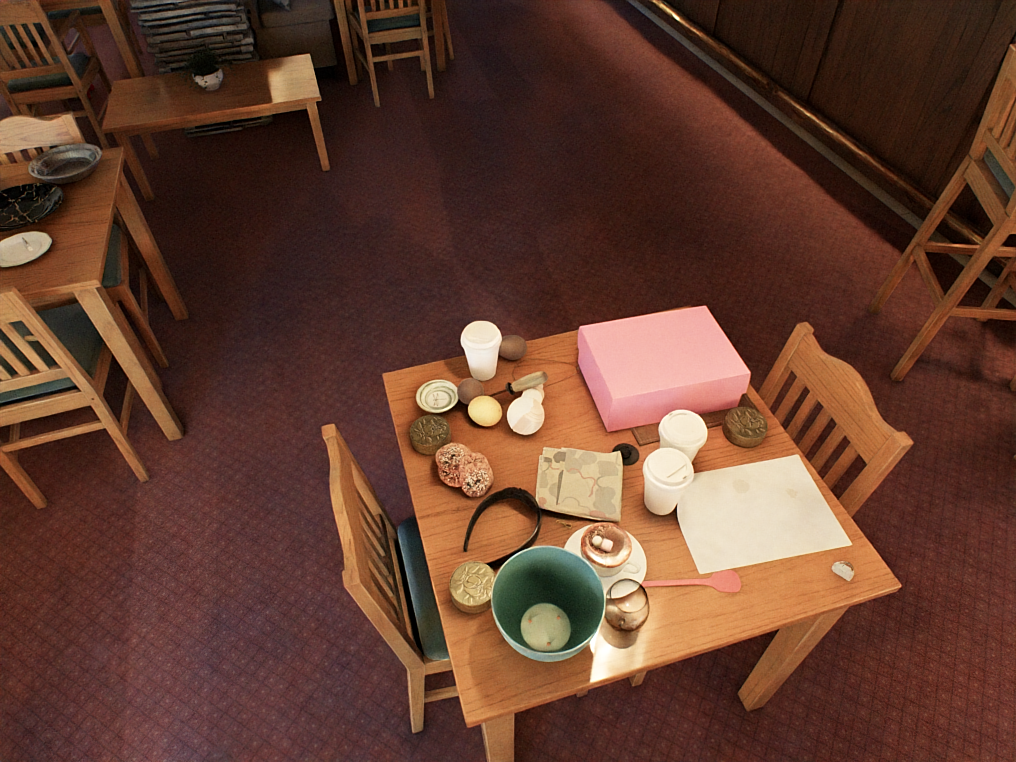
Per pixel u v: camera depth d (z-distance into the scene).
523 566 1.144
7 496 2.270
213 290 2.995
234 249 3.204
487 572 1.188
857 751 1.665
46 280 1.865
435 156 3.747
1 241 1.975
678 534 1.265
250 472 2.307
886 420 2.372
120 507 2.226
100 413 2.076
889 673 1.789
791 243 3.095
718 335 1.463
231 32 3.685
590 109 4.078
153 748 1.722
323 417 2.465
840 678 1.784
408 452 1.417
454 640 1.141
